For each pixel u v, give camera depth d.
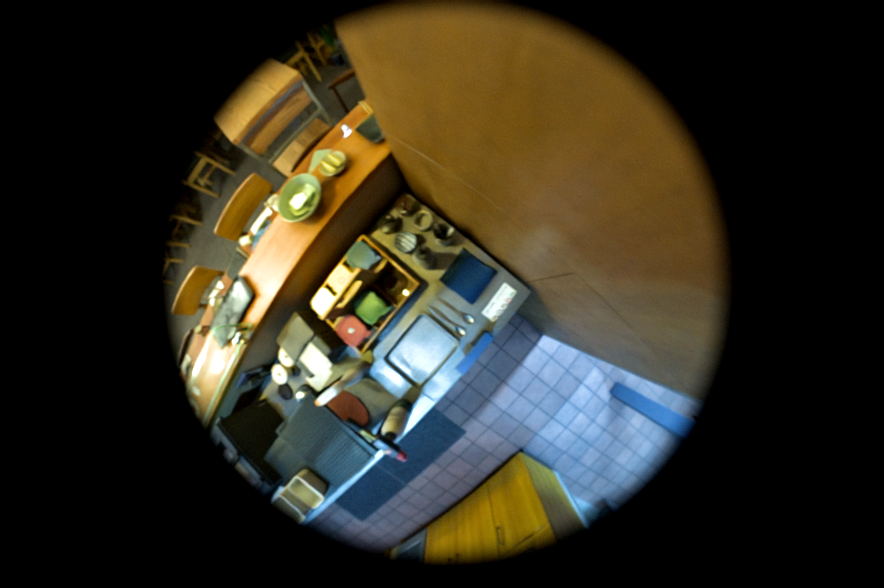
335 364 0.693
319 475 0.480
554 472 1.361
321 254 0.595
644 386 1.431
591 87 0.116
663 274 0.208
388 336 0.695
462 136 0.286
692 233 0.140
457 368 0.611
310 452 0.484
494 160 0.289
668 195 0.137
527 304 1.009
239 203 0.856
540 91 0.148
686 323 0.228
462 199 0.502
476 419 1.477
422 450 1.464
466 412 1.484
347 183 0.526
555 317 0.814
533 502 0.907
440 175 0.464
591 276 0.358
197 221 1.646
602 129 0.139
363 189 0.559
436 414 1.486
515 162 0.261
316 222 0.521
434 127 0.309
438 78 0.206
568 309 0.613
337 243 0.631
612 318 0.422
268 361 0.673
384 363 0.671
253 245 0.845
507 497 1.074
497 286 0.695
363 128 0.527
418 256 0.546
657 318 0.282
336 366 0.693
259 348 0.578
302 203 0.480
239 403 0.627
